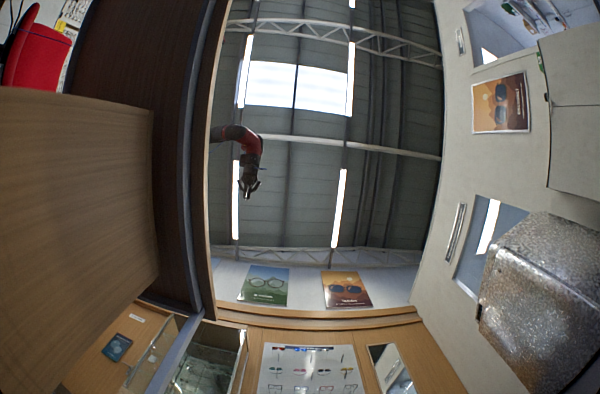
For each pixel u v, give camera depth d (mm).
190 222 492
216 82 3811
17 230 73
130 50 401
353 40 3919
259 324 2352
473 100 1771
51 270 127
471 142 1902
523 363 331
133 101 436
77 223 196
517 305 511
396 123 4479
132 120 318
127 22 375
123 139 301
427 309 2361
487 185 1641
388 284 3499
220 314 2427
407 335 2159
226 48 3690
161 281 540
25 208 91
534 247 555
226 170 4241
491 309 715
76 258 186
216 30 408
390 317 2561
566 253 351
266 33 3756
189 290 498
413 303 2764
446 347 1688
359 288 3345
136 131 337
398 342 2058
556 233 487
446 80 2265
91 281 211
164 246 516
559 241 436
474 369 1087
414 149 4493
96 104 210
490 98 1478
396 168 4597
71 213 184
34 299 78
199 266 526
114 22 367
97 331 190
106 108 237
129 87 427
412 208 4752
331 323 2493
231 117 3887
